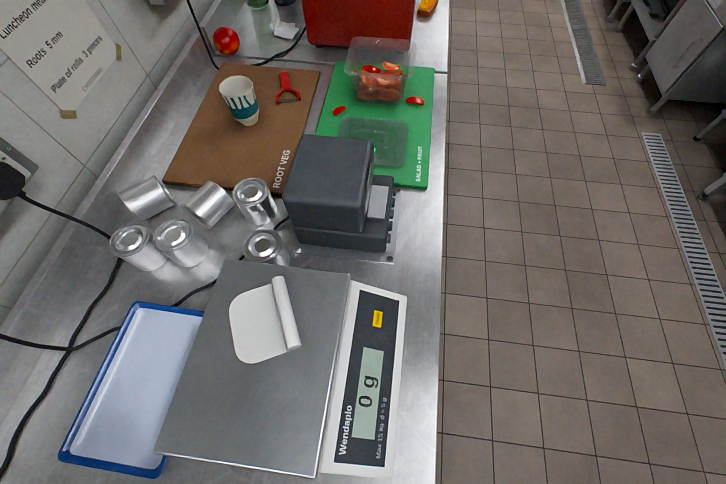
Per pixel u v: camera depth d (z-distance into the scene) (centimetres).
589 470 126.5
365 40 99.0
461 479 125.4
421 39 106.9
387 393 53.2
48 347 57.6
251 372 49.8
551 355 146.6
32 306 58.2
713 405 136.9
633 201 185.6
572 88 231.3
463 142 207.5
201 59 97.4
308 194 56.1
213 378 49.4
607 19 269.4
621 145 205.6
